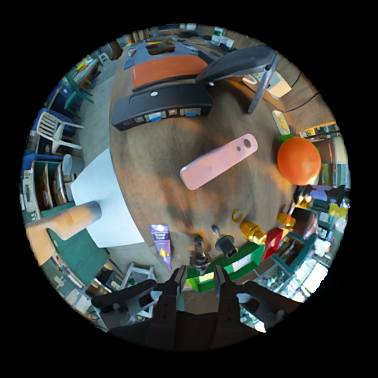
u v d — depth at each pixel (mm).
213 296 910
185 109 91
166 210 127
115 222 272
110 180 251
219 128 116
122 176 116
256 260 150
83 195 245
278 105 108
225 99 107
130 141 109
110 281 638
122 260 976
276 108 108
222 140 119
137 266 1004
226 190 129
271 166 131
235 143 66
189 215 130
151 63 67
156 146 114
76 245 421
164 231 128
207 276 156
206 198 129
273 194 140
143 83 82
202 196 128
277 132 121
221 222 136
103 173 245
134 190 120
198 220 133
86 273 319
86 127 645
